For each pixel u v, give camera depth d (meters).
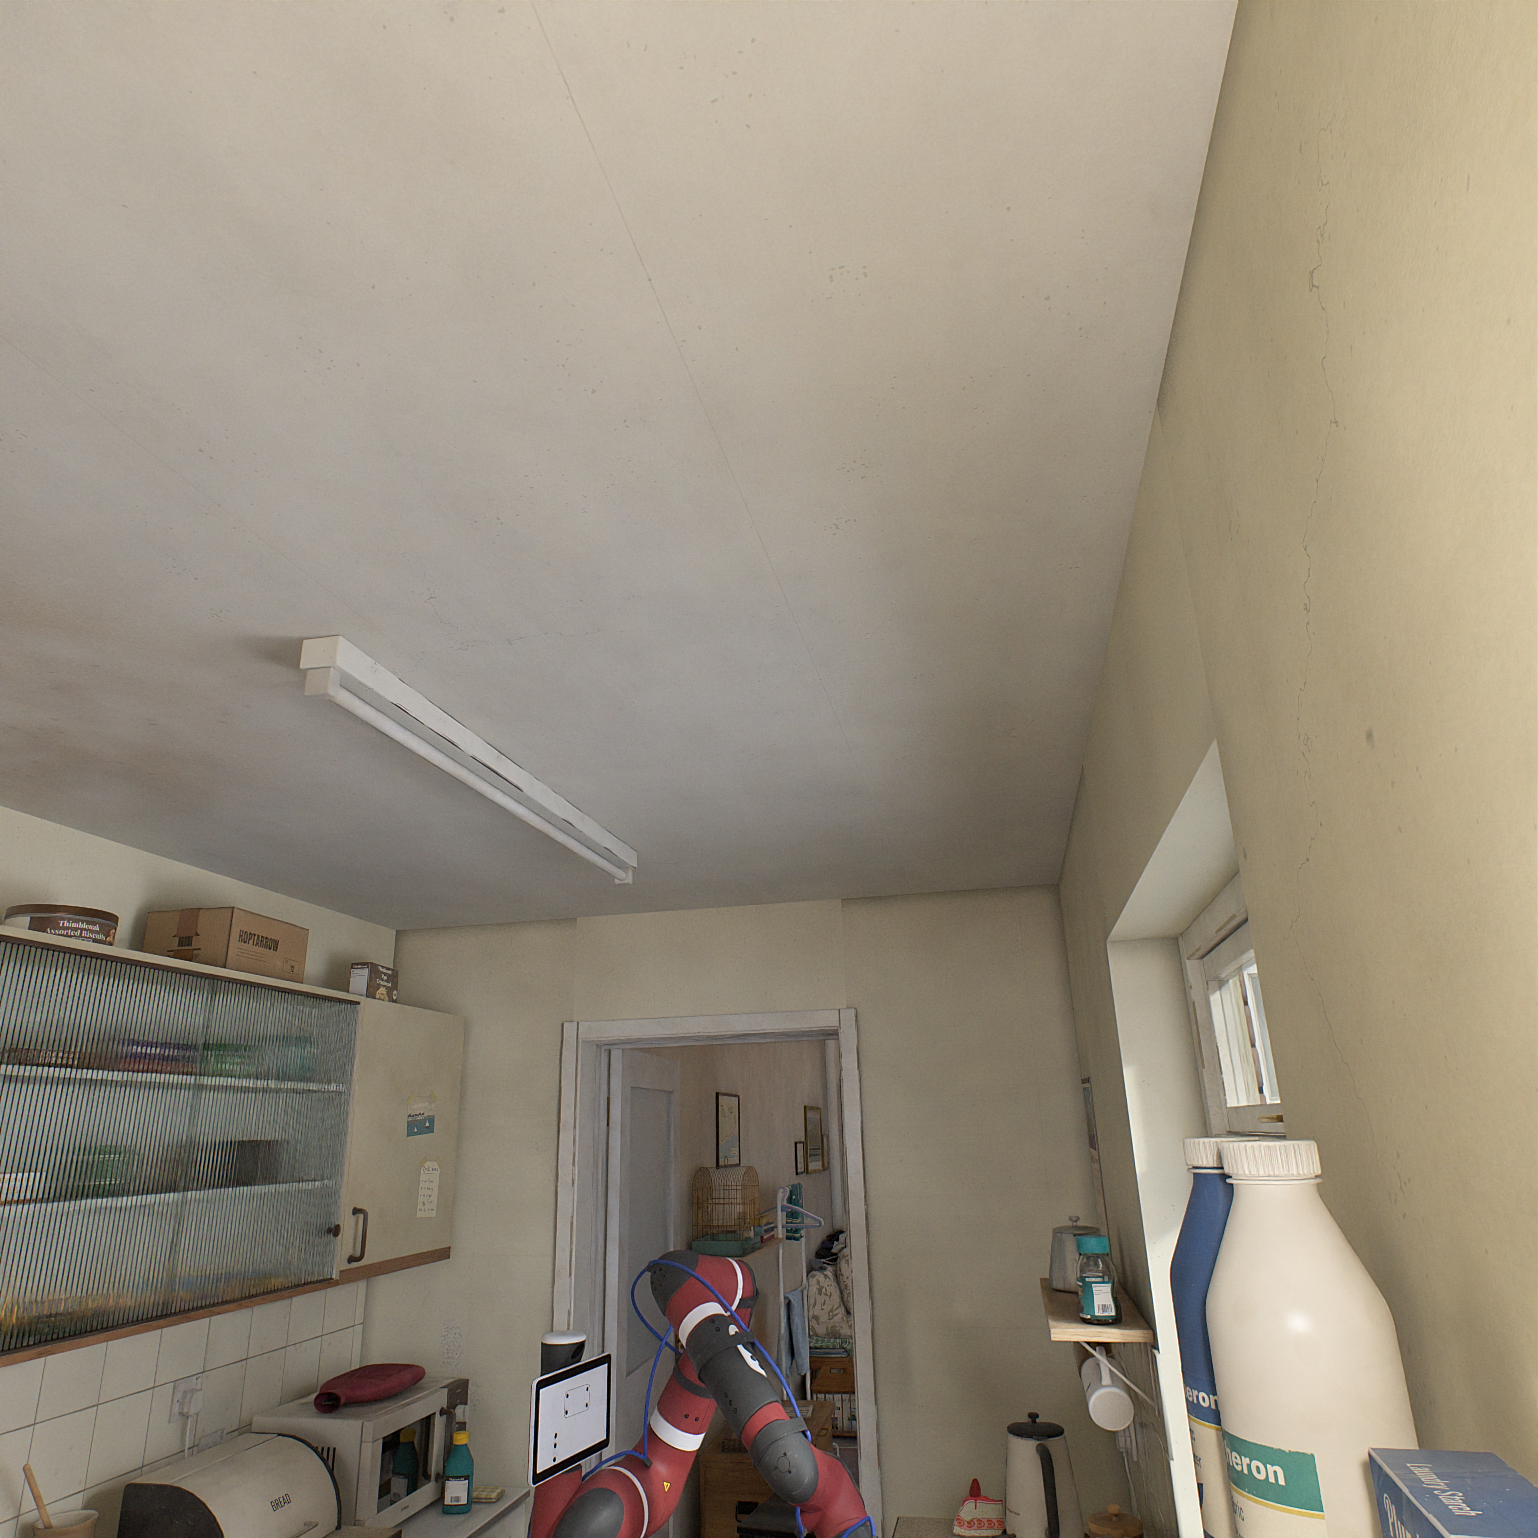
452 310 0.879
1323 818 0.640
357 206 0.778
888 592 1.363
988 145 0.743
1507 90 0.367
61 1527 2.045
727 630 1.455
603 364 0.945
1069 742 1.920
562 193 0.772
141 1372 2.308
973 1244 2.805
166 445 1.038
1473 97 0.390
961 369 0.964
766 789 2.139
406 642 1.464
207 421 1.005
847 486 1.135
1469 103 0.393
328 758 1.900
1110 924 1.827
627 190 0.771
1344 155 0.512
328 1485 2.338
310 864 2.623
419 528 1.192
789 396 0.993
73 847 2.273
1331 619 0.593
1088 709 1.768
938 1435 2.684
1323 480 0.584
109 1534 2.190
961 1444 2.667
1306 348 0.591
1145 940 1.906
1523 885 0.409
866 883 2.988
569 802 2.188
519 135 0.726
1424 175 0.433
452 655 1.507
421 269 0.836
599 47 0.669
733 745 1.890
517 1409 2.927
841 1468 1.678
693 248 0.824
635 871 2.780
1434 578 0.460
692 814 2.294
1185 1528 1.623
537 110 0.709
